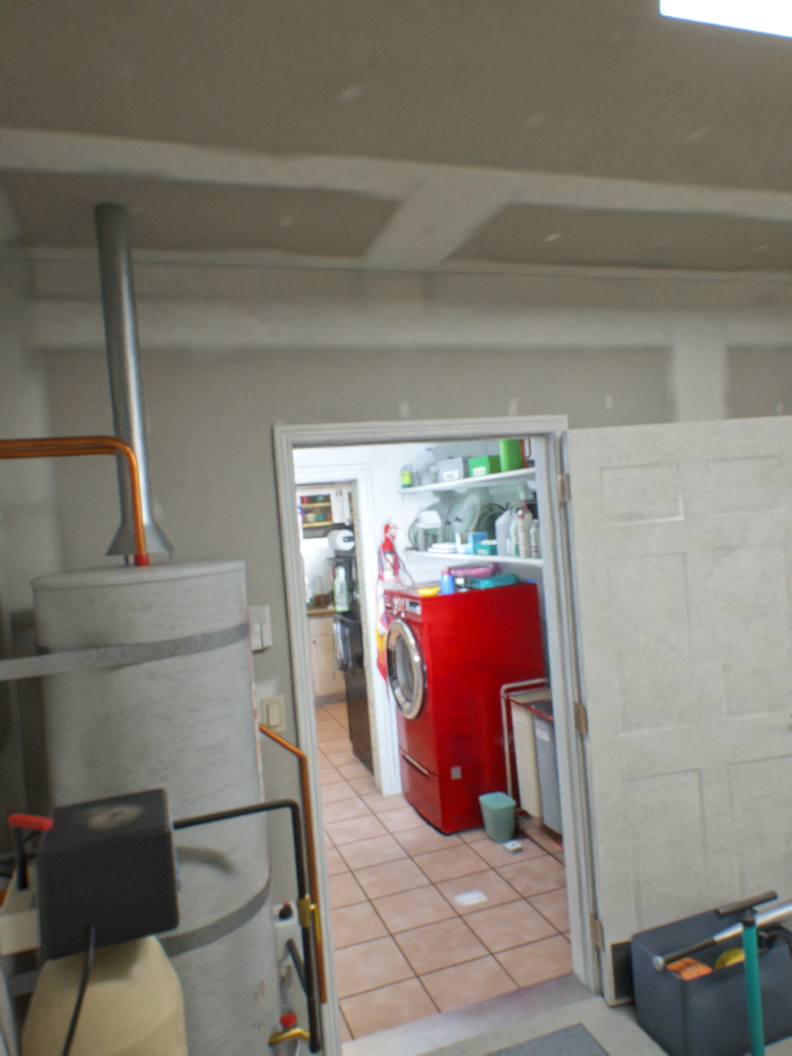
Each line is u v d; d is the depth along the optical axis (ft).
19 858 3.997
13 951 3.744
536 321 8.799
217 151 5.300
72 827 4.037
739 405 9.769
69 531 7.139
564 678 9.053
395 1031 8.592
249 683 6.103
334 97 4.738
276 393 7.794
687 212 7.187
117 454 6.064
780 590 9.068
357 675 17.511
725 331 9.702
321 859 7.883
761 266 9.181
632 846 8.761
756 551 9.021
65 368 7.138
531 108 5.060
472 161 5.769
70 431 7.148
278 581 7.787
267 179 5.794
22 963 6.148
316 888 7.348
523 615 14.091
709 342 9.614
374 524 15.771
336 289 8.010
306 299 7.903
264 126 5.018
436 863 12.621
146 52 4.145
